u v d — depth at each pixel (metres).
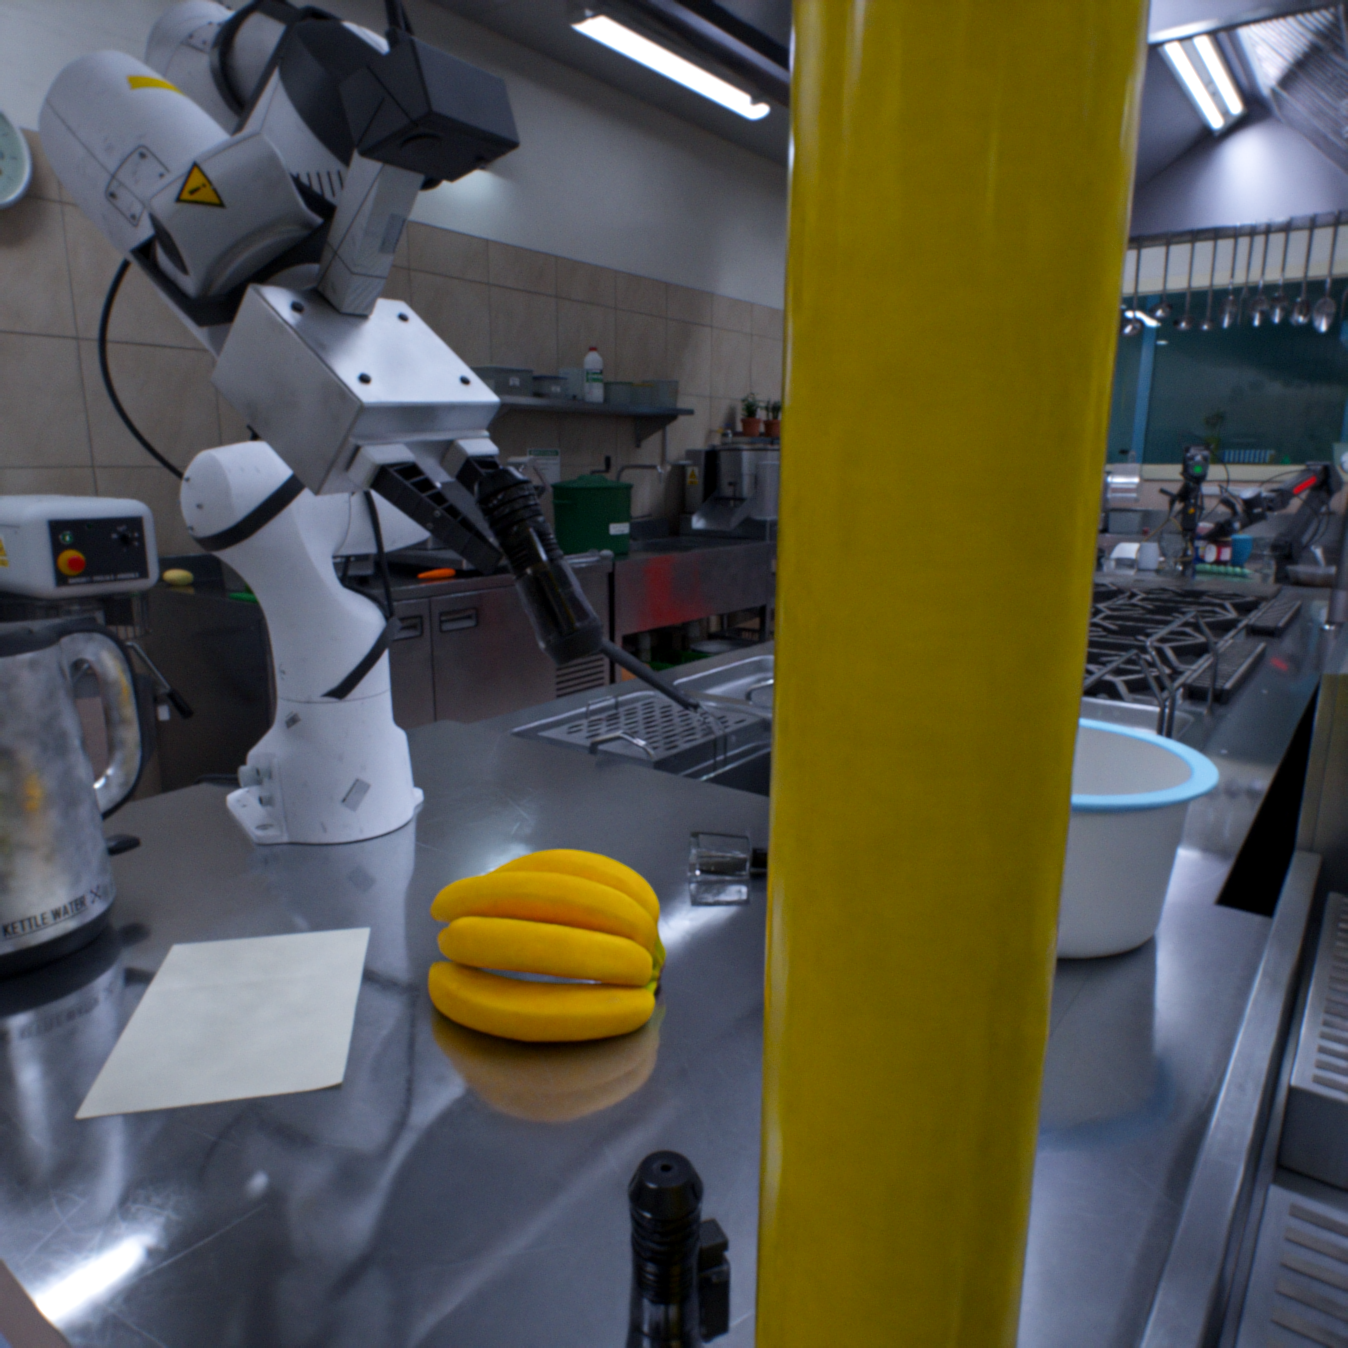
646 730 1.450
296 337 0.451
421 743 1.307
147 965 0.732
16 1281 0.453
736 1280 0.453
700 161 5.070
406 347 0.508
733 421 5.619
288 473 0.882
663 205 4.883
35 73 2.691
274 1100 0.579
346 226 0.472
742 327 5.564
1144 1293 0.447
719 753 1.433
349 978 0.714
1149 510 5.785
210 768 3.006
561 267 4.369
